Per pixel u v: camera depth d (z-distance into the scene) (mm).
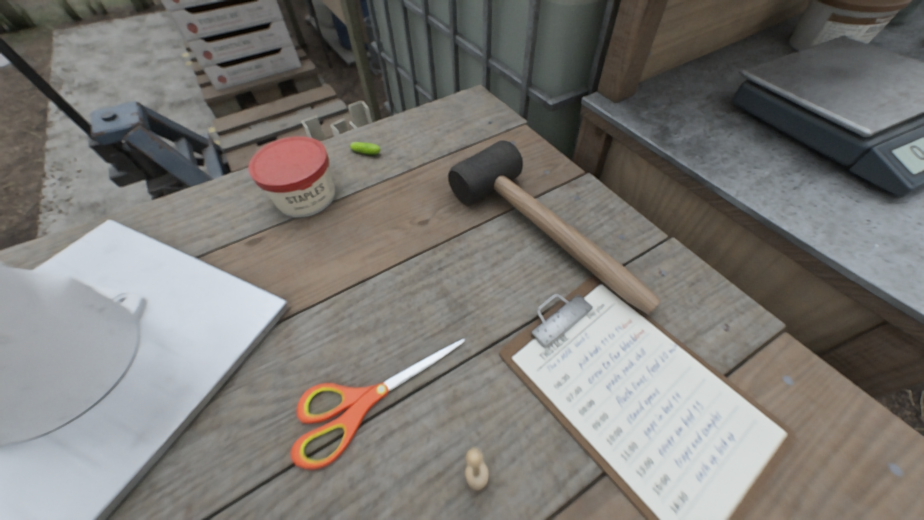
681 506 332
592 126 671
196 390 393
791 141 558
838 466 353
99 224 563
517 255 507
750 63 696
